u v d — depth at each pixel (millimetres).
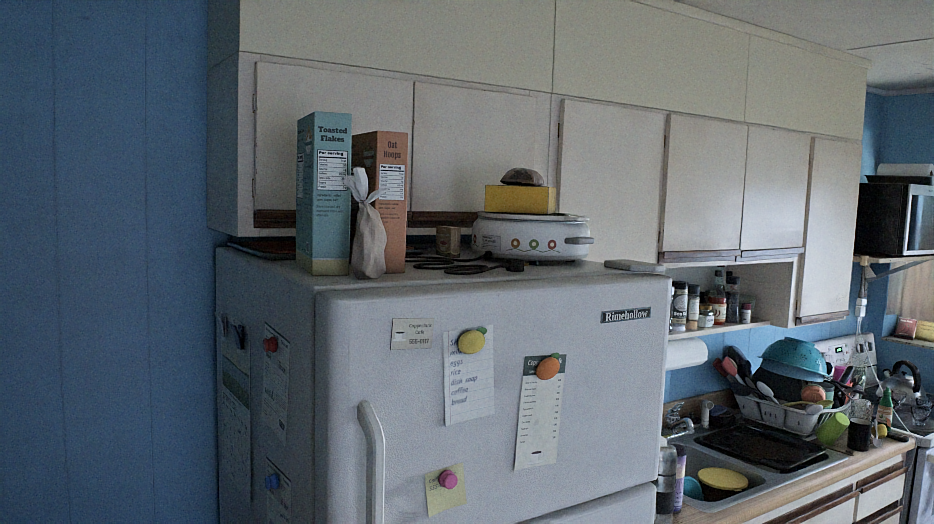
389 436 1054
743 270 2728
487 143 1685
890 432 2612
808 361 2646
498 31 1686
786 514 2132
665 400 2678
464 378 1119
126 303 1561
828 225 2618
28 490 1484
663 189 2078
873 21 2116
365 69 1505
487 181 1697
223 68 1460
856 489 2394
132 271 1560
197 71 1591
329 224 1165
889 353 3425
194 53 1582
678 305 2351
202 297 1656
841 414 2485
